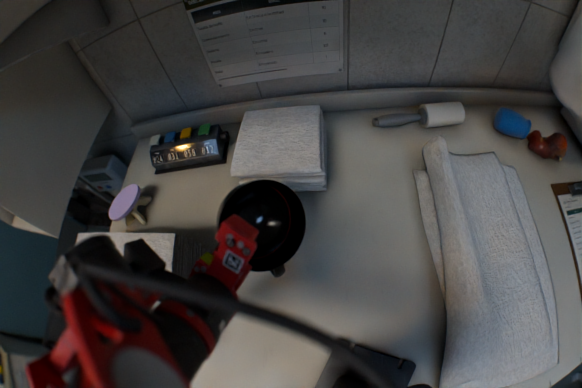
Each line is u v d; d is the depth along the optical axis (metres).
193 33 0.345
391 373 0.250
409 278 0.340
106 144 0.524
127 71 0.361
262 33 0.375
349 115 0.532
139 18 0.282
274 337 0.288
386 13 0.373
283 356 0.271
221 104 0.504
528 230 0.362
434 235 0.374
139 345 0.057
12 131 0.130
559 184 0.420
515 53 0.448
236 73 0.438
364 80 0.505
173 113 0.495
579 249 0.328
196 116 0.484
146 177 0.440
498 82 0.530
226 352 0.266
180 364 0.087
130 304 0.071
